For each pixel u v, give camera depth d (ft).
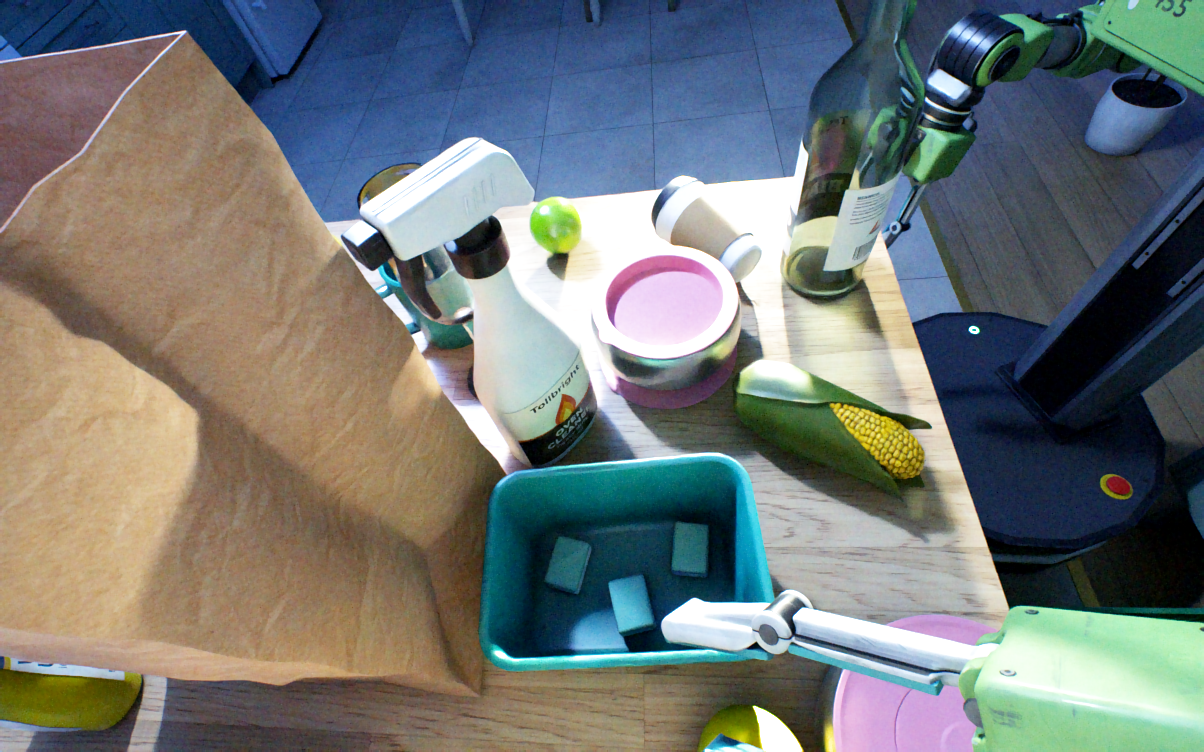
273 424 0.712
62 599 0.416
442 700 1.252
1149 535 3.843
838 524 1.328
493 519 1.173
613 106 7.621
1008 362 3.777
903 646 0.653
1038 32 2.099
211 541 0.568
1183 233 2.445
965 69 2.116
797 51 7.658
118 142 0.494
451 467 1.170
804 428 1.303
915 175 2.397
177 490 0.537
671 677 1.208
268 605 0.635
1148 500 3.189
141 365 0.546
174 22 7.581
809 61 7.487
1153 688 0.473
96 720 1.267
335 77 9.338
